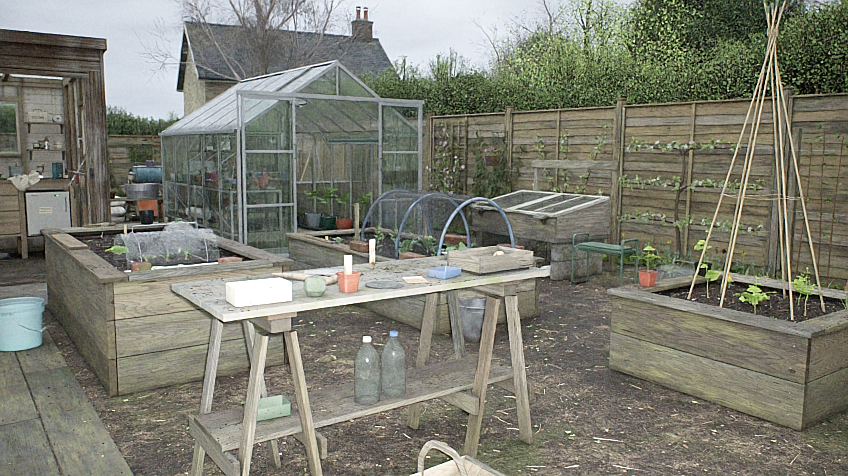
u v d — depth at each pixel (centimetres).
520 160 934.1
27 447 288.3
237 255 450.1
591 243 641.4
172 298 359.9
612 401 347.6
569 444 295.9
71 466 271.8
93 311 370.3
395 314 506.5
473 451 275.7
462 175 1039.1
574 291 618.1
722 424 319.3
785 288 410.8
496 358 416.7
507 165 951.6
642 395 356.3
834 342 323.4
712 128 699.9
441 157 1075.0
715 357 343.6
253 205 757.2
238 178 747.2
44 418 319.5
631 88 880.2
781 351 316.0
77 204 802.1
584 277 685.9
